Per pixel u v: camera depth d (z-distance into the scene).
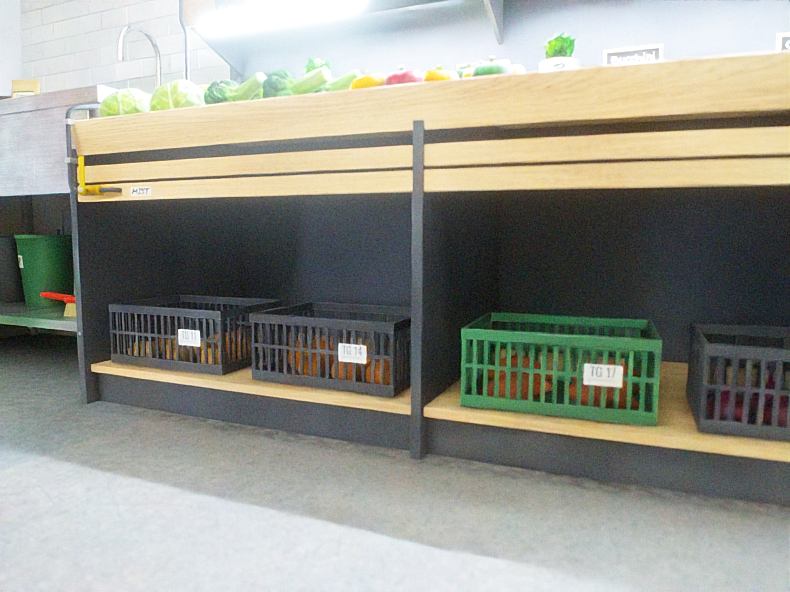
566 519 0.959
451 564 0.827
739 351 1.013
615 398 1.107
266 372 1.411
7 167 1.812
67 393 1.698
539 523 0.946
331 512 0.983
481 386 1.359
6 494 1.027
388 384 1.319
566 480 1.115
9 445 1.270
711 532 0.911
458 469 1.169
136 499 1.021
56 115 1.705
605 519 0.958
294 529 0.924
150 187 1.431
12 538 0.877
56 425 1.411
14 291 2.277
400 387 1.313
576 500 1.029
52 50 2.524
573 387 1.171
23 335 2.667
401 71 1.161
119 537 0.889
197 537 0.894
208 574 0.796
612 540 0.891
